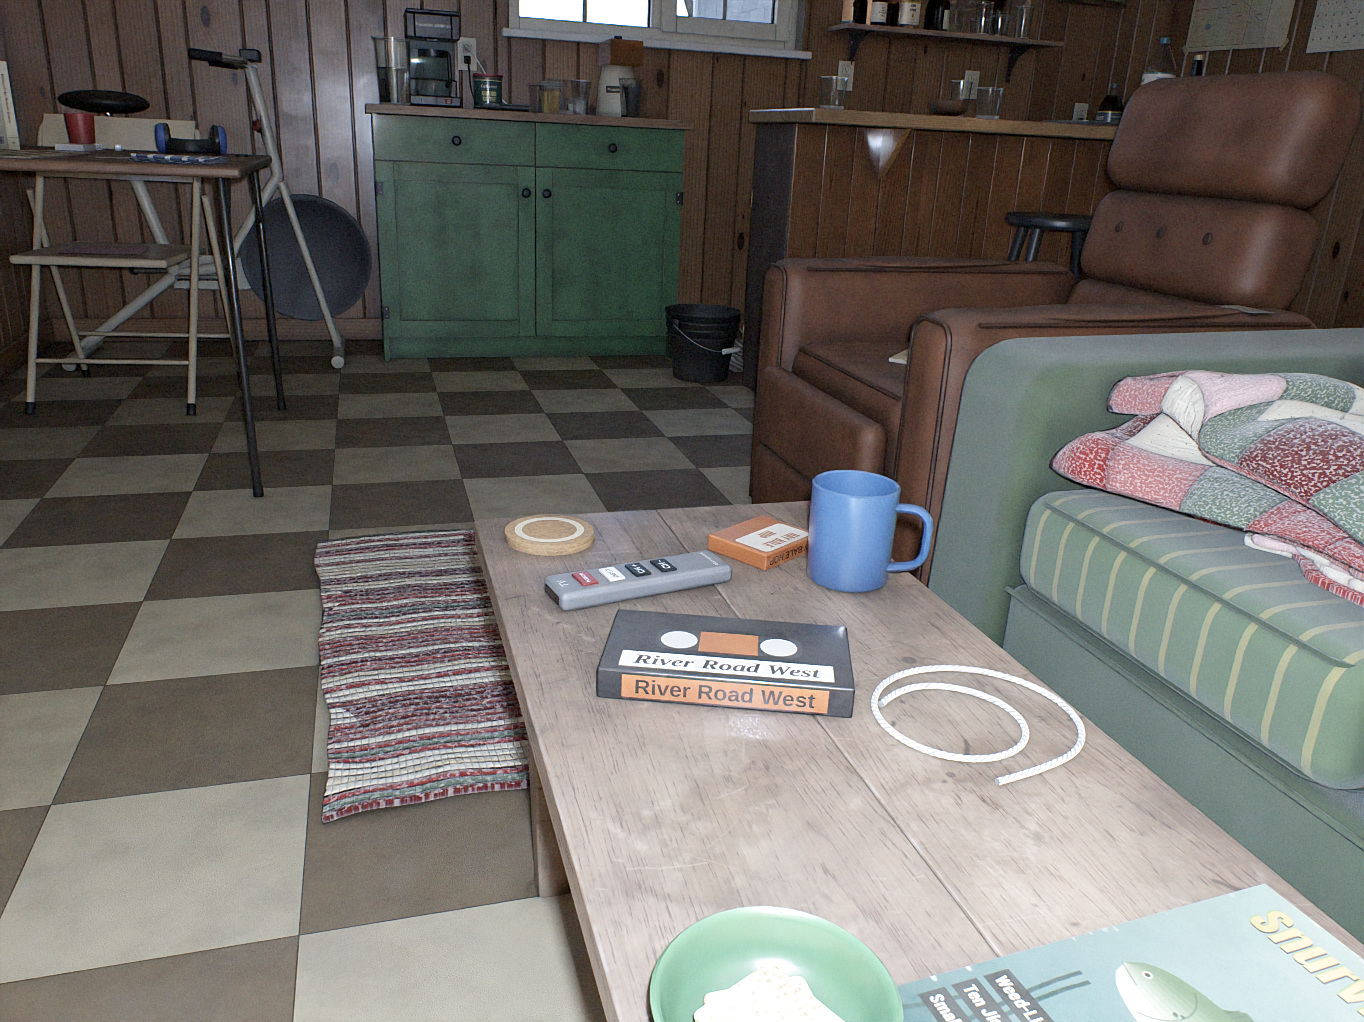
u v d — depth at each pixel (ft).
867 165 10.587
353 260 12.208
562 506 7.879
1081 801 2.180
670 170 12.534
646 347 13.463
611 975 1.667
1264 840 3.166
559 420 10.226
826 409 5.871
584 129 12.087
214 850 4.005
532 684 2.531
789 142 10.423
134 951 3.505
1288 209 5.797
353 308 13.383
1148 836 2.078
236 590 6.209
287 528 7.187
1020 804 2.159
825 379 6.308
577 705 2.448
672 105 13.687
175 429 9.304
